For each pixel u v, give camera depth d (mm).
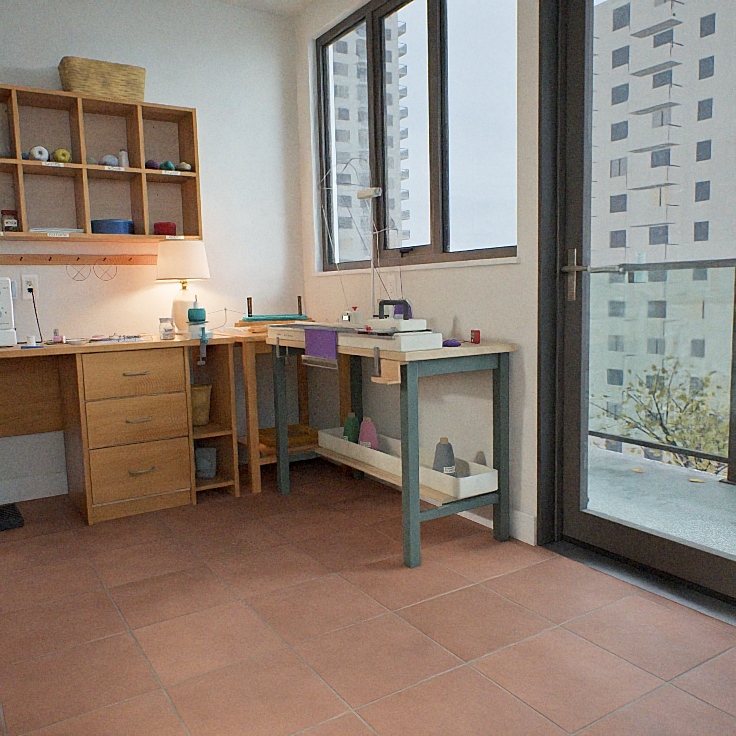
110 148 3232
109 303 3295
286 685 1612
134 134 3137
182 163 3207
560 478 2447
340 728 1448
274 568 2301
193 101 3433
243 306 3670
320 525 2716
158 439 2928
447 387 2818
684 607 1952
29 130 3042
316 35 3556
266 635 1851
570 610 1951
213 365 3237
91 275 3240
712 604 1957
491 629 1853
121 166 3140
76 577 2268
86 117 3164
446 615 1939
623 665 1662
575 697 1537
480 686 1589
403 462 2252
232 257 3613
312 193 3680
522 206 2377
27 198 3060
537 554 2366
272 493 3168
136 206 3213
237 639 1833
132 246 3331
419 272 2918
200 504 3031
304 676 1648
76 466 2935
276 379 3073
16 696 1595
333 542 2527
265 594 2104
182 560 2391
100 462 2787
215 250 3560
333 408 3676
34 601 2095
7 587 2202
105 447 2802
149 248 3376
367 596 2073
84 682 1646
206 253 3535
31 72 3034
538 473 2416
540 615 1927
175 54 3366
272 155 3688
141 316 3382
